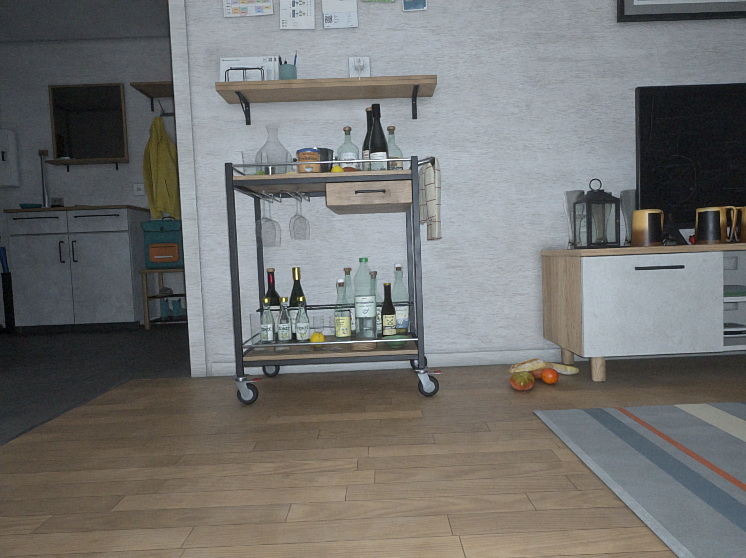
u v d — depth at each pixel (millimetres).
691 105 1881
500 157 2103
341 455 1234
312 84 1908
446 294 2131
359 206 1728
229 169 1648
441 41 2073
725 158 1894
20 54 3904
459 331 2141
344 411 1580
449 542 847
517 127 2097
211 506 1003
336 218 2106
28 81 3916
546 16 2075
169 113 3941
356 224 2109
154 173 3856
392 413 1542
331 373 2098
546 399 1623
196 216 2084
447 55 2077
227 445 1330
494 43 2077
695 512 902
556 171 2110
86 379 2163
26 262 3616
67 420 1599
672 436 1260
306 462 1200
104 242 3617
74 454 1308
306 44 2065
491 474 1097
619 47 2086
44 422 1584
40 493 1091
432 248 2119
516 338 2146
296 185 1828
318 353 1697
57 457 1292
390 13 2064
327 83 1909
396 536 871
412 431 1380
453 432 1360
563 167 2110
